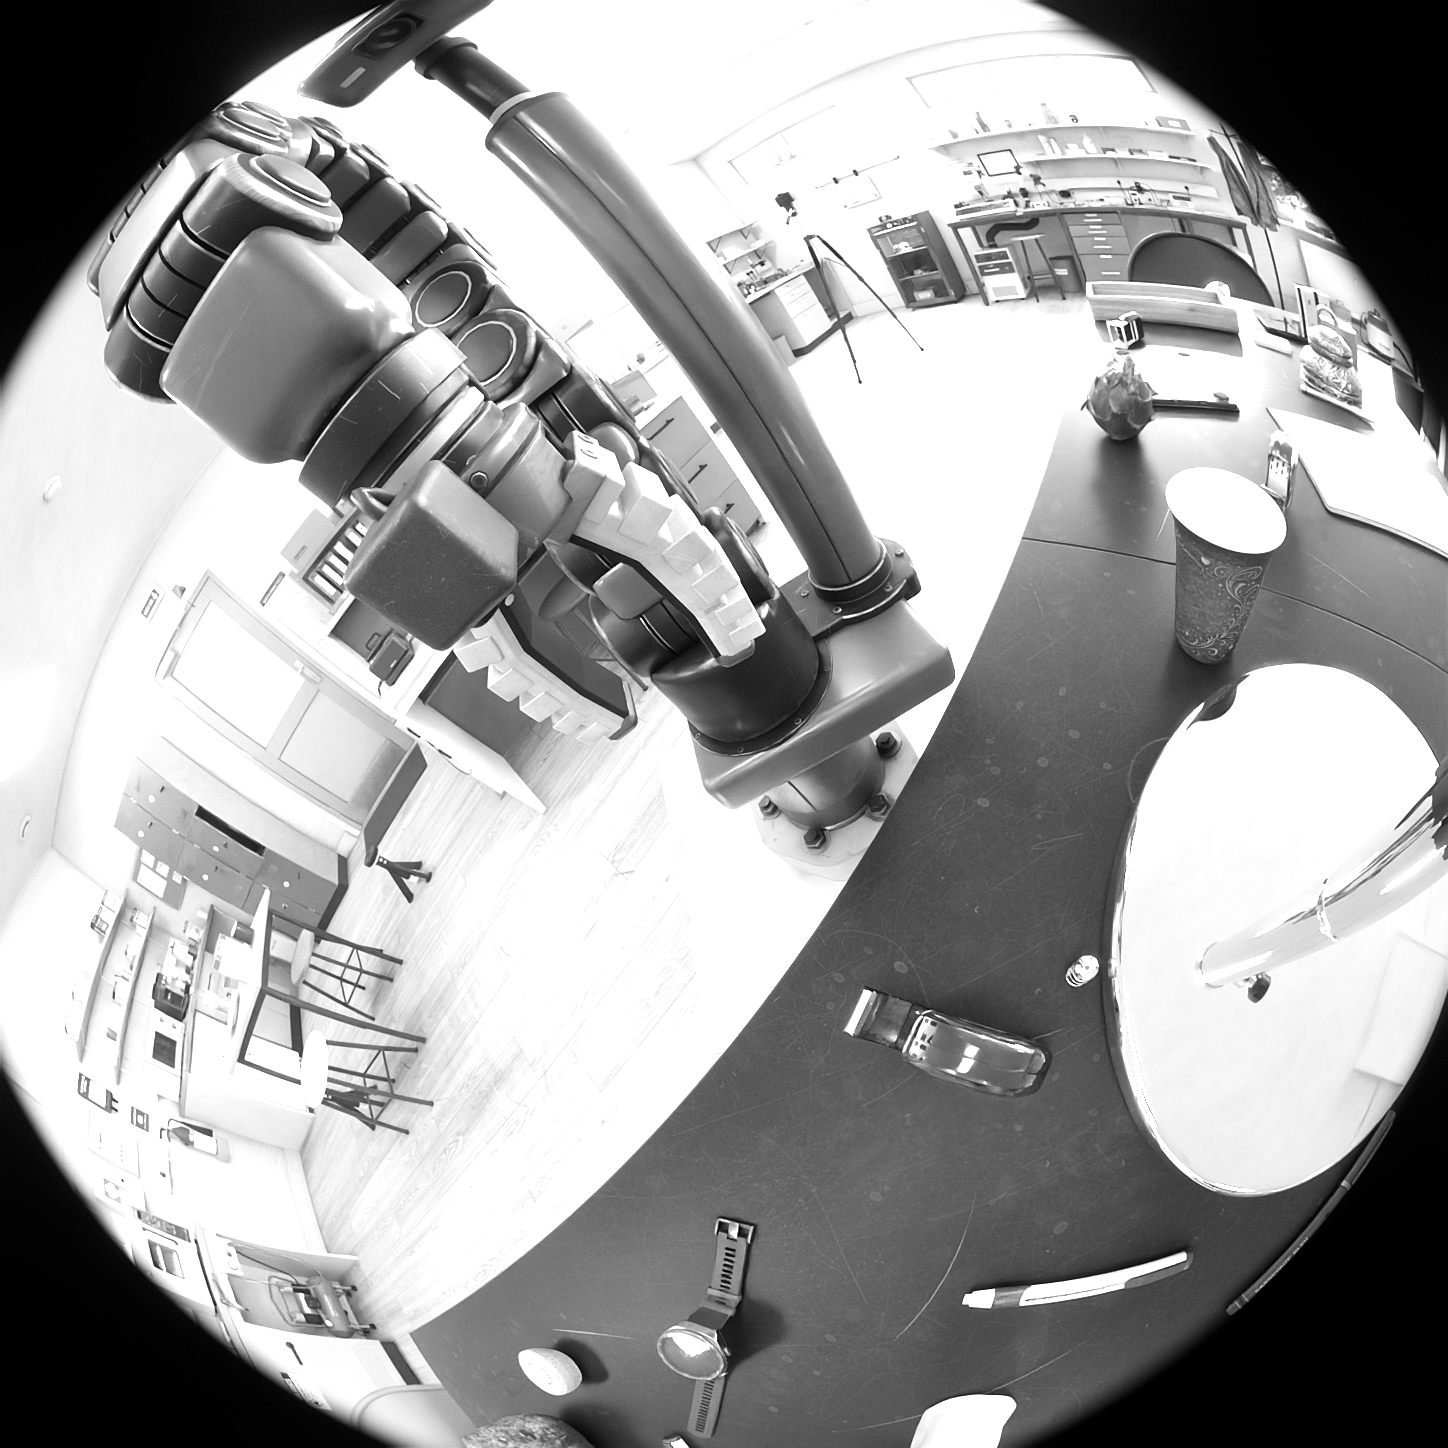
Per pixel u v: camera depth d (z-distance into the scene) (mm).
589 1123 962
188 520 1664
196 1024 1310
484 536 74
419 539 64
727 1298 142
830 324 3677
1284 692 138
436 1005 1527
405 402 65
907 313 3237
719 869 489
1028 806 243
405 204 121
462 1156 1045
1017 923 213
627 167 118
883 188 2322
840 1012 239
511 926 1544
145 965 1462
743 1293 144
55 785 1032
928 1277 113
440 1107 1213
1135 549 273
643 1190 218
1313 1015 60
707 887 484
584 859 1532
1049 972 188
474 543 70
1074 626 280
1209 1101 81
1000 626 318
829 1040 232
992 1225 119
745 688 269
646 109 1315
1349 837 81
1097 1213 91
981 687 303
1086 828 215
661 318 185
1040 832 231
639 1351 122
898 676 274
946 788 281
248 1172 972
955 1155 157
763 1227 174
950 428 1784
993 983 203
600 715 160
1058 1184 116
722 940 439
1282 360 185
